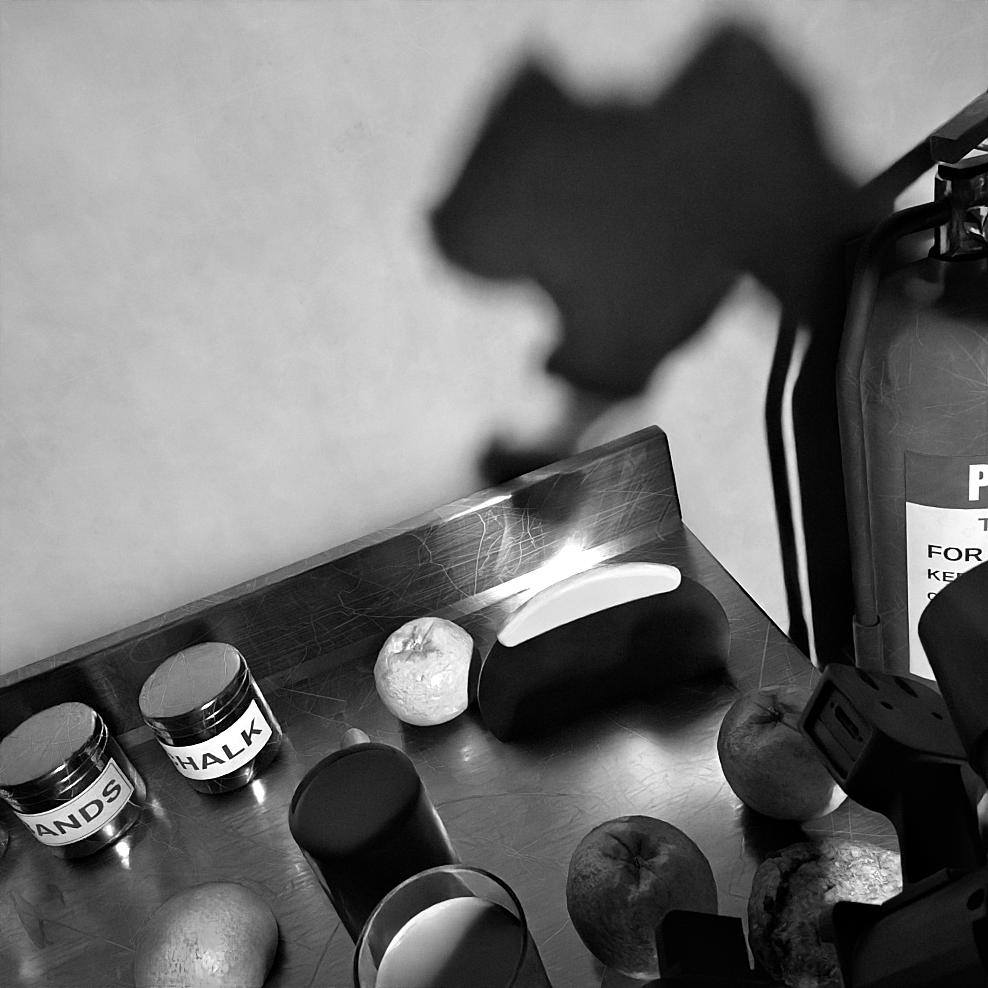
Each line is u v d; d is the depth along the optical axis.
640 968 0.395
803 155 0.607
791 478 0.736
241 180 0.524
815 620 0.821
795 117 0.593
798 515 0.756
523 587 0.673
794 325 0.668
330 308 0.573
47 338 0.537
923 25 0.587
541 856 0.484
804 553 0.779
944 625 0.248
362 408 0.610
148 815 0.586
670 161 0.585
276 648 0.648
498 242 0.581
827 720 0.303
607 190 0.584
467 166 0.554
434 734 0.578
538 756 0.541
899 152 0.625
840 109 0.599
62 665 0.611
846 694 0.293
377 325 0.586
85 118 0.490
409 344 0.598
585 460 0.647
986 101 0.514
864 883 0.408
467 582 0.664
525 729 0.555
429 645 0.567
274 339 0.573
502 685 0.534
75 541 0.601
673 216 0.604
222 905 0.471
